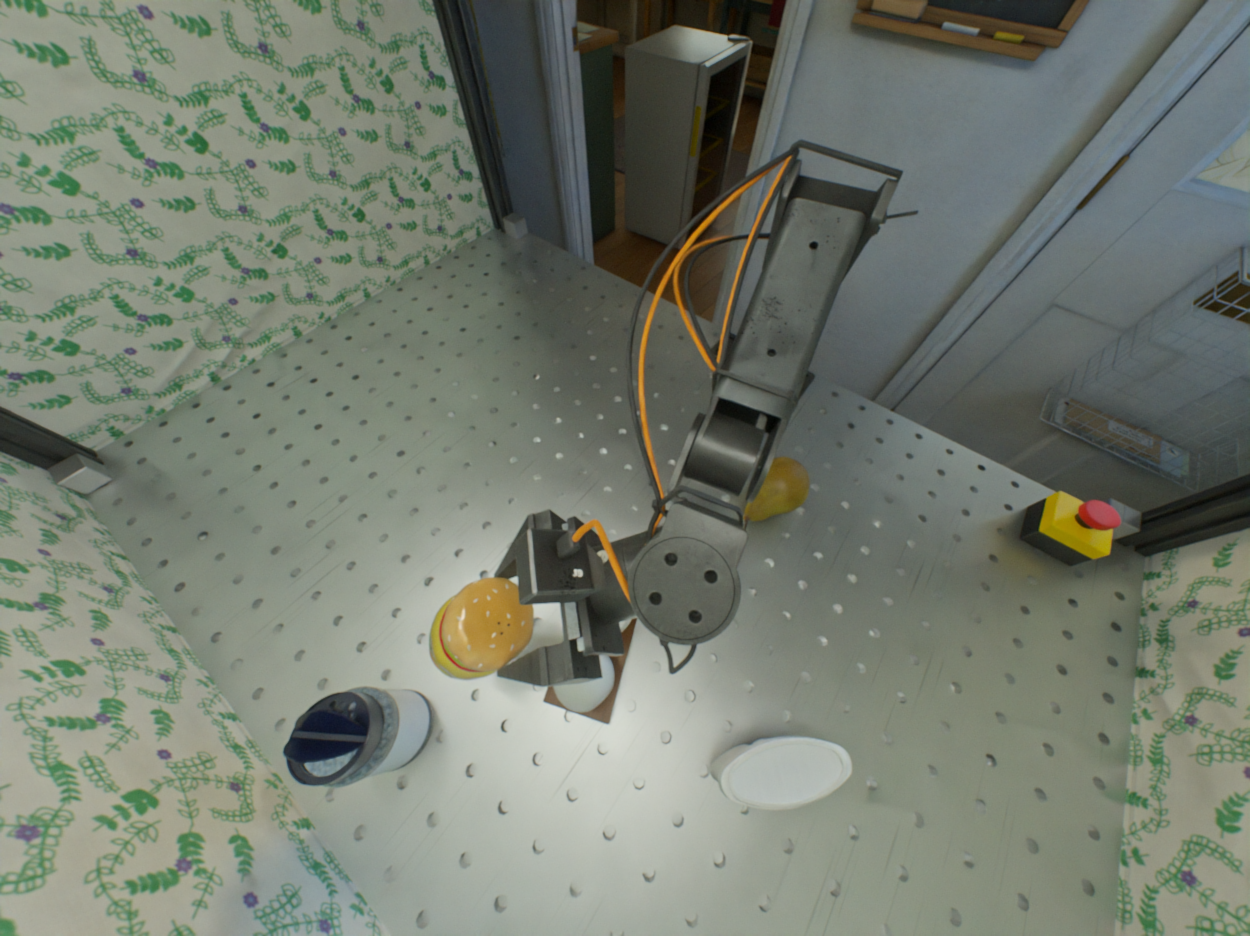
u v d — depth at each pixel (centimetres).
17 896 21.8
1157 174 80.4
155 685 39.9
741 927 37.0
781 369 28.9
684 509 21.2
